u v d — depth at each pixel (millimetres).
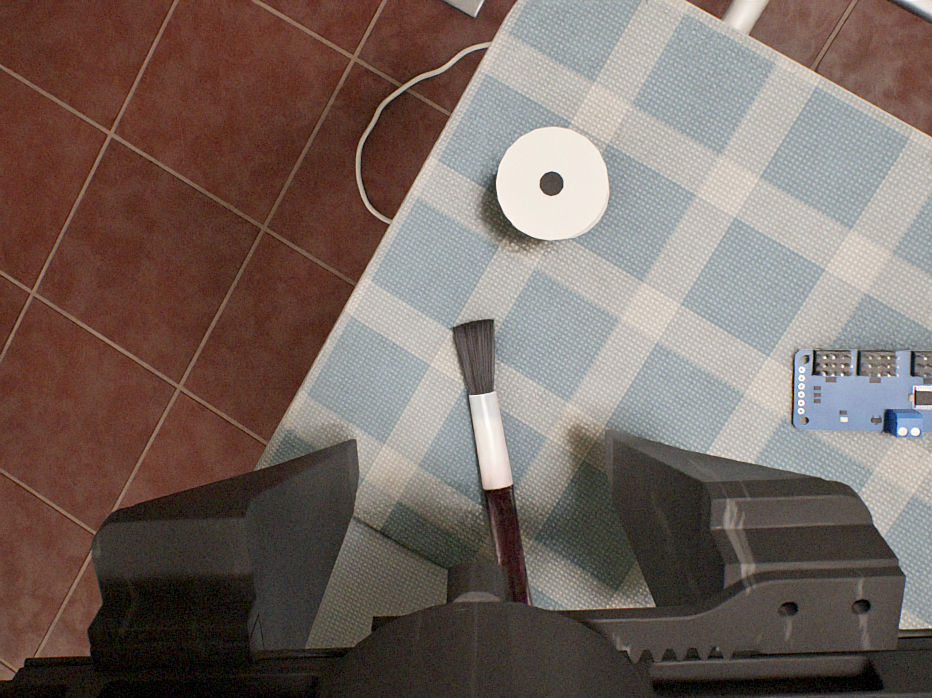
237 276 1241
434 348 299
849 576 149
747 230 279
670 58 279
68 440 1303
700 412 286
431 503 303
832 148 273
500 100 288
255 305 1238
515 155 244
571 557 297
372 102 1187
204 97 1225
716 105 278
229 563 166
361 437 306
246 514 164
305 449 309
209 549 165
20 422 1313
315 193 1211
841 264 276
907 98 1080
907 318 274
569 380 292
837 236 275
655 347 287
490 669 127
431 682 126
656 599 201
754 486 163
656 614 153
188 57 1223
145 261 1259
